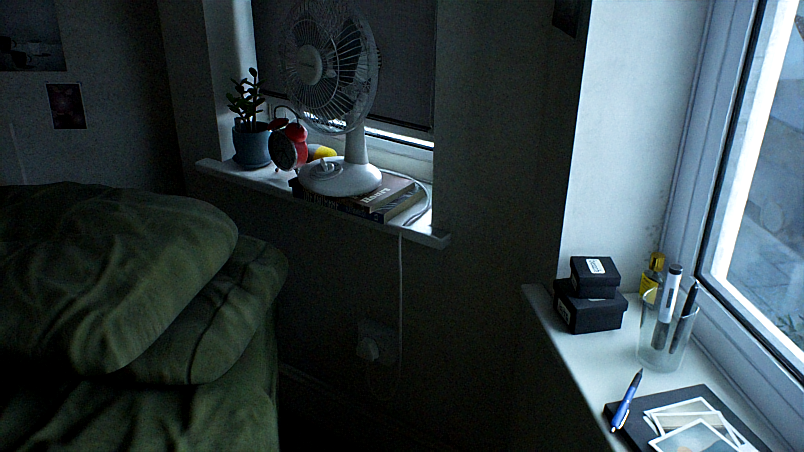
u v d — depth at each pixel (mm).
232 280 1263
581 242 1074
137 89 1738
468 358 1419
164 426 1039
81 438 1009
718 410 864
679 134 1012
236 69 1581
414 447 1602
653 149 1017
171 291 1088
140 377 1082
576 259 1045
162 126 1791
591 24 915
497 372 1389
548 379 1167
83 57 1683
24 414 1059
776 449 826
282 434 1768
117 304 1032
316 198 1410
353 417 1689
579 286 1012
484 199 1244
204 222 1207
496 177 1211
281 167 1525
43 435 1007
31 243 1143
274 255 1372
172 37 1548
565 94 1012
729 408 888
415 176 1531
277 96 1595
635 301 1107
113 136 1784
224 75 1556
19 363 1014
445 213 1306
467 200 1266
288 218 1565
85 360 983
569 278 1072
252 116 1664
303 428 1788
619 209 1057
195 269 1139
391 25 1351
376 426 1652
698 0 922
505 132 1166
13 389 1105
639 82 964
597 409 884
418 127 1405
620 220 1066
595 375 944
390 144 1551
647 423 843
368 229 1437
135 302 1043
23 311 1015
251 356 1202
